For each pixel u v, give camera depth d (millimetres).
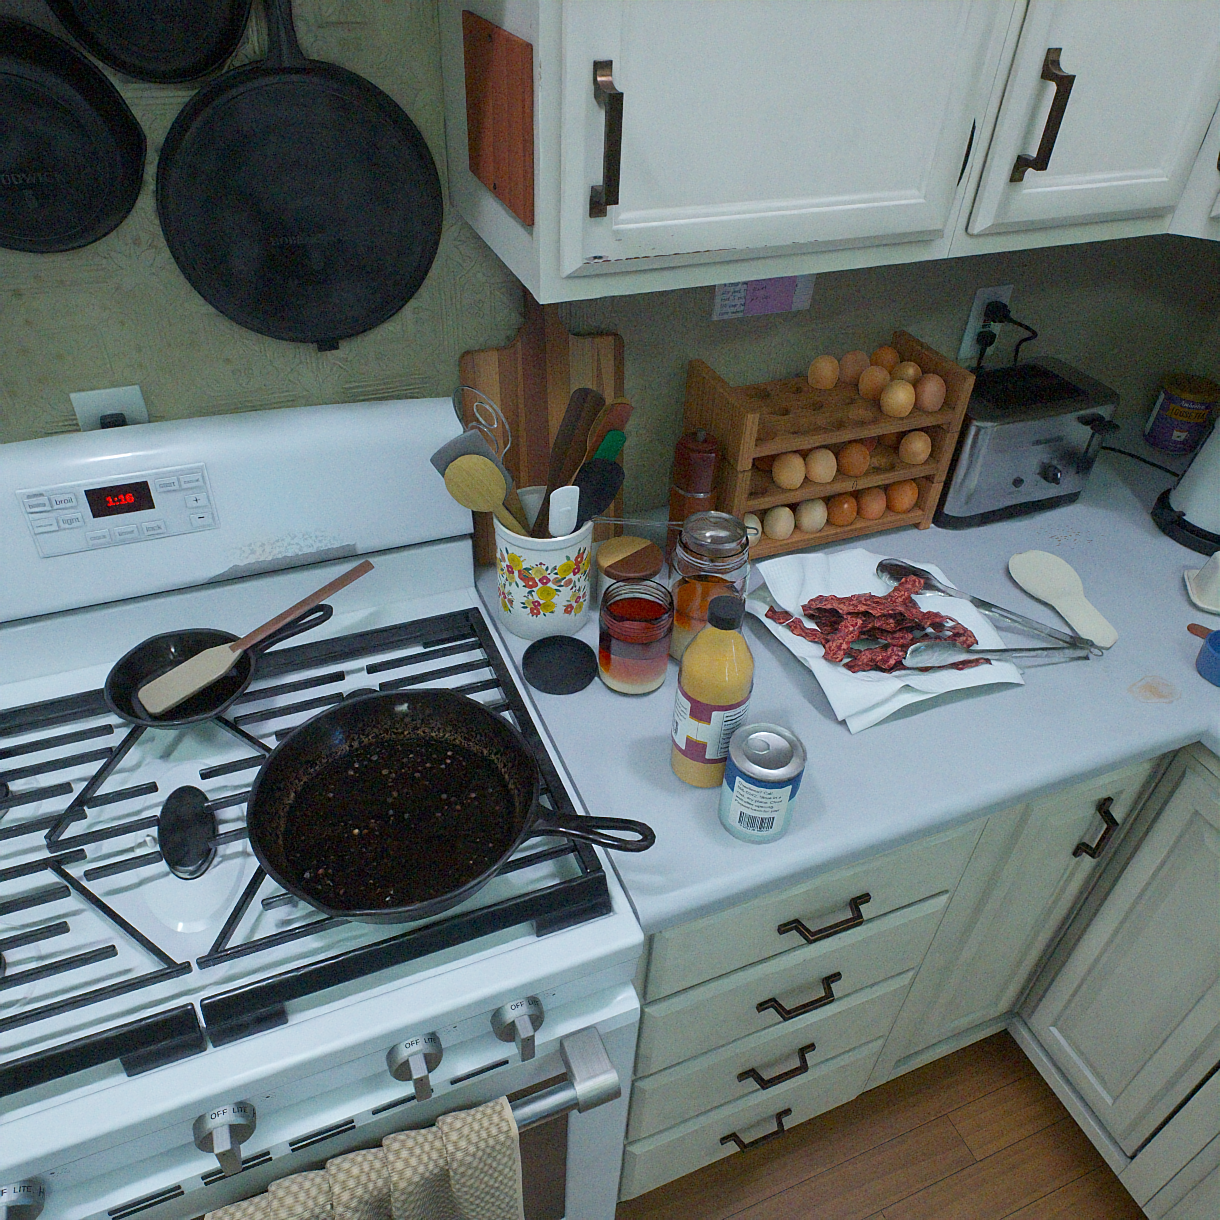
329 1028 797
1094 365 1635
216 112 880
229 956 815
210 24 837
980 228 961
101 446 1009
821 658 1134
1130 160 985
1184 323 1660
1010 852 1225
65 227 891
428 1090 817
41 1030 801
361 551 1164
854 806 1006
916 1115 1650
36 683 1096
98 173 871
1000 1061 1730
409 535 1177
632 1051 982
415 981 849
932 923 1217
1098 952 1433
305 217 969
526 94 746
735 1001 1126
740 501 1242
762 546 1316
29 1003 819
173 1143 795
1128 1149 1472
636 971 1014
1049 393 1416
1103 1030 1459
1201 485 1389
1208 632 1256
